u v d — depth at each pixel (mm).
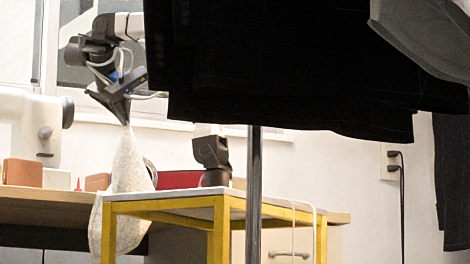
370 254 4476
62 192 3354
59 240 3923
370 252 4477
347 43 2315
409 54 1835
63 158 4065
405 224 4553
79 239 3950
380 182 4534
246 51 2247
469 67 1861
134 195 3052
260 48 2257
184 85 2319
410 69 2361
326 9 2313
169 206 2997
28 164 3446
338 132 2505
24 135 3586
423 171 4616
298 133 4427
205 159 3181
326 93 2285
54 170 3561
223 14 2242
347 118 2469
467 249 4648
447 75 1867
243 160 4325
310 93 2276
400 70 2352
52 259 4003
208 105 2333
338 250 3692
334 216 3678
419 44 1824
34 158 3580
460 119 4456
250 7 2264
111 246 3073
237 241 3564
